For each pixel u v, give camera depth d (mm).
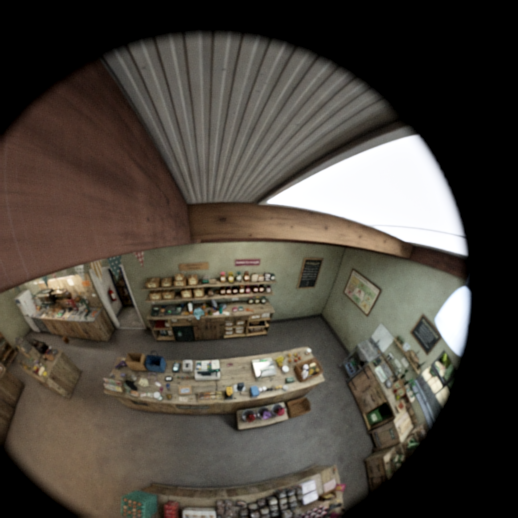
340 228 970
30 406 1333
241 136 238
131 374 2077
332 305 3592
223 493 824
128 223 195
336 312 3409
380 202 344
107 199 135
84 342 3609
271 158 329
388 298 1670
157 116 152
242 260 3109
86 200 101
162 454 1531
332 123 110
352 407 1653
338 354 2877
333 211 781
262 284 3265
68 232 87
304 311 4026
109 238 151
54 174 54
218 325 3463
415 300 990
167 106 130
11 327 2580
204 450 1642
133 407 2197
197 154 326
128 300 5211
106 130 89
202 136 241
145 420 2066
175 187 526
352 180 293
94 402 2166
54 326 3385
